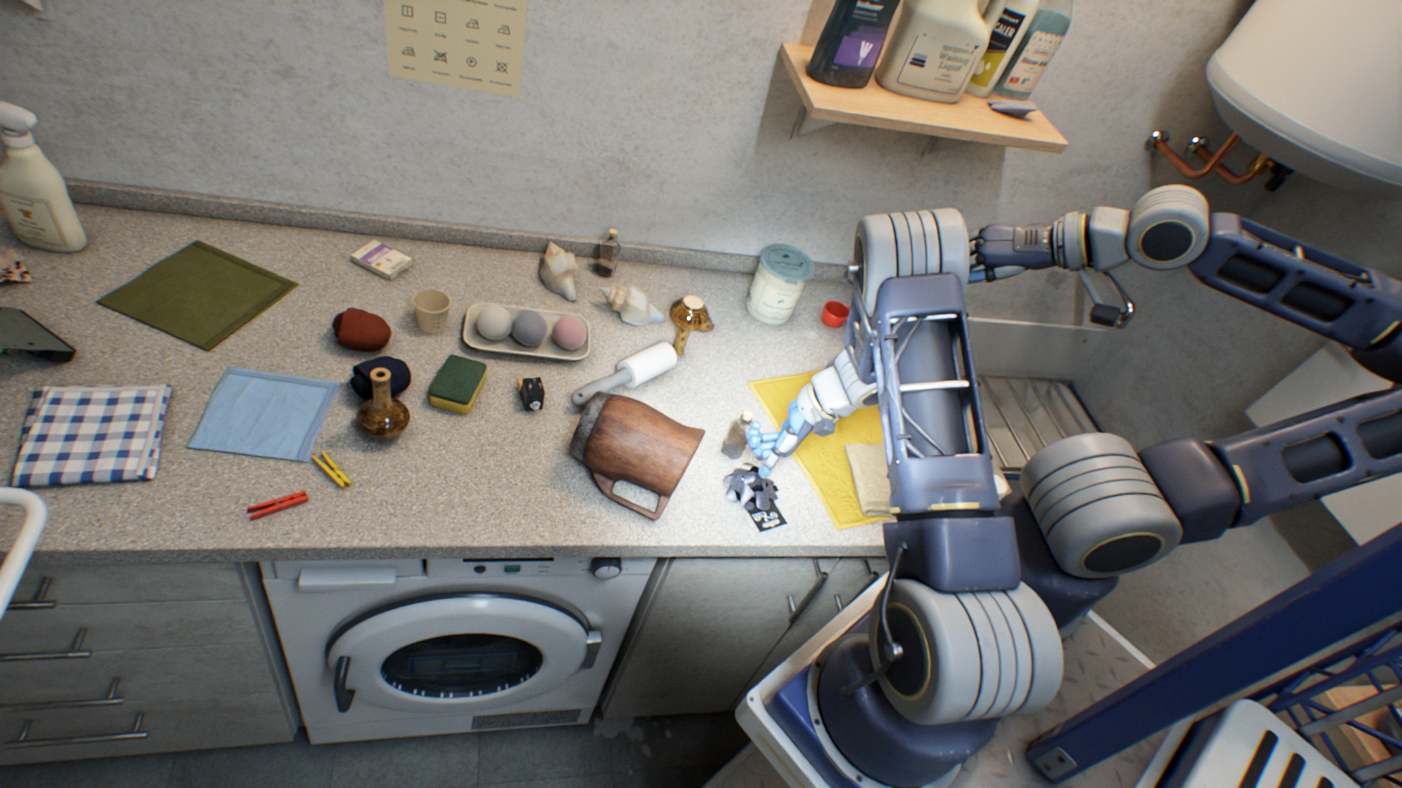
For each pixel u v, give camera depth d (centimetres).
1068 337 200.2
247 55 122.3
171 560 100.8
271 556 103.4
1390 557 51.4
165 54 120.8
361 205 144.3
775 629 151.9
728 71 134.6
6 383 109.3
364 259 140.2
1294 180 169.7
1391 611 52.6
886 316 71.0
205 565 107.5
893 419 68.3
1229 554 178.9
